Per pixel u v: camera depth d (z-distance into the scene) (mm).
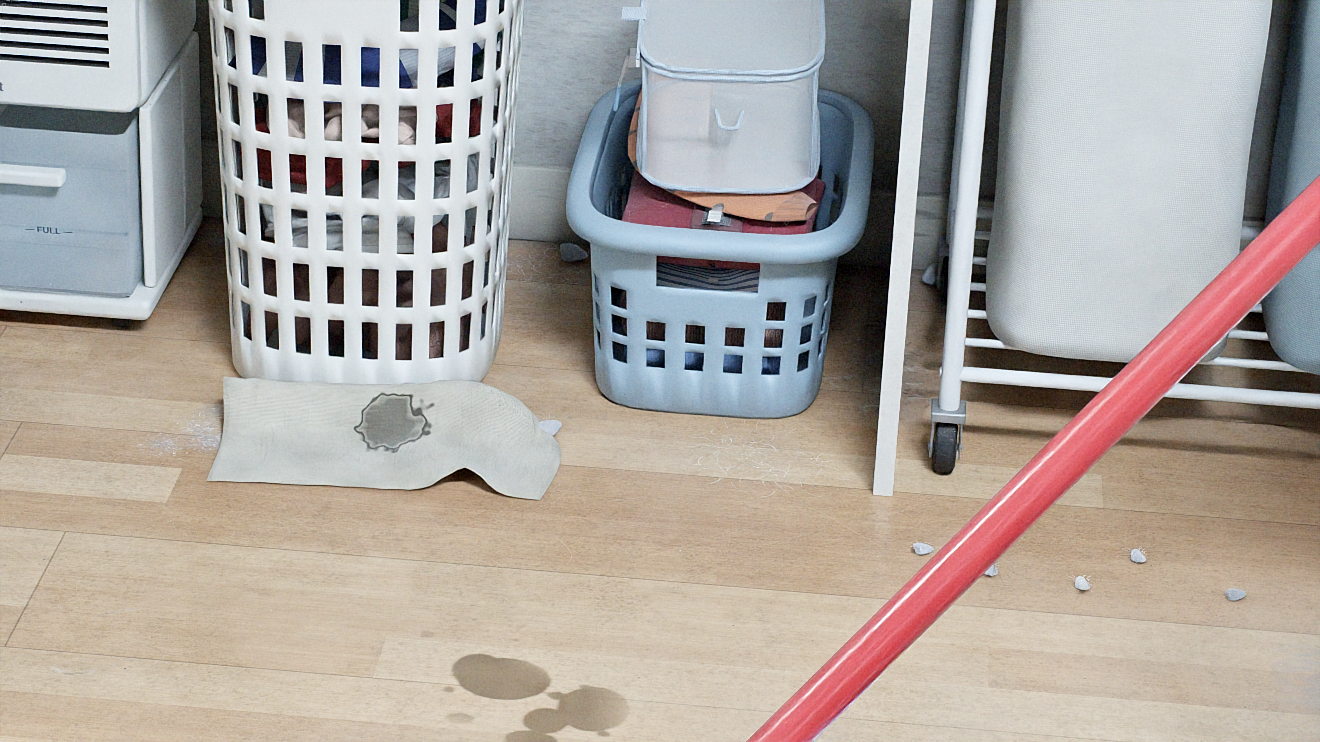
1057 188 2927
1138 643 2760
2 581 2777
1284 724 2655
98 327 3222
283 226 3014
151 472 2960
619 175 3290
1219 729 2644
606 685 2667
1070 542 2911
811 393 3114
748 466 3016
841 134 3290
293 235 3062
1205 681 2710
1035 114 2911
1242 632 2783
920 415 3122
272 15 2913
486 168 3018
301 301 3048
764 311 3035
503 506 2929
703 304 3035
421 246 3014
